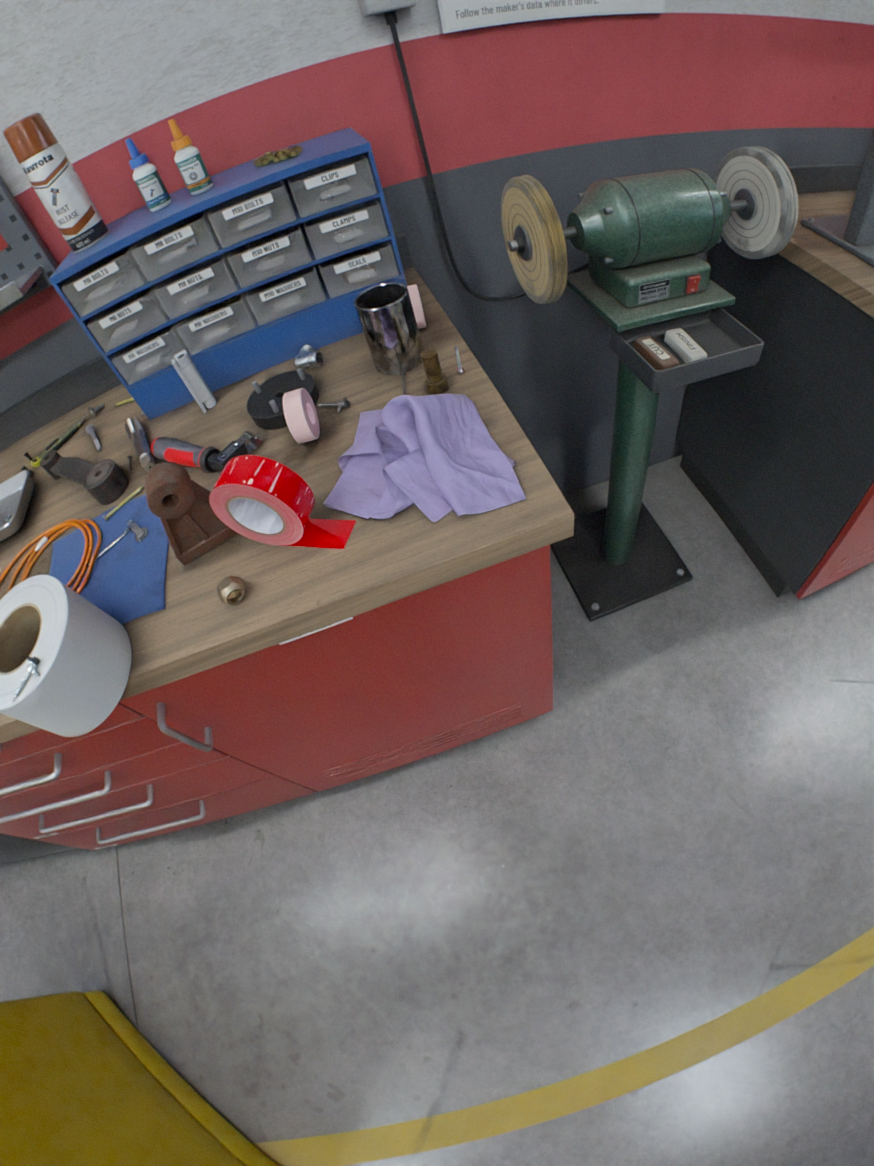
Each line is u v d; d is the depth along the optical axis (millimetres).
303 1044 923
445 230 860
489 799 1211
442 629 717
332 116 664
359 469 598
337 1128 803
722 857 1037
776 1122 681
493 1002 944
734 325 775
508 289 1037
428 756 1294
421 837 1182
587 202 660
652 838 1094
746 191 689
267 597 531
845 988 805
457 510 542
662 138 825
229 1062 901
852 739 1113
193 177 560
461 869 1126
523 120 750
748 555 1453
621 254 682
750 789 1109
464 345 724
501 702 1046
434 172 792
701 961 918
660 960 938
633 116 778
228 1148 729
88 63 470
